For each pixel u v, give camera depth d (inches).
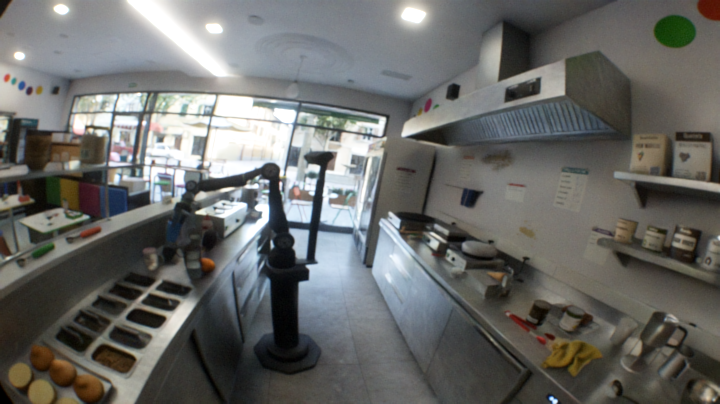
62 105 69.04
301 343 53.97
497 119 71.04
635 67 32.46
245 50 97.82
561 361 23.44
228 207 56.84
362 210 146.10
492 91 46.04
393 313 78.57
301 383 43.58
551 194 57.25
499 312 39.10
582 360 23.46
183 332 19.49
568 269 46.74
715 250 15.66
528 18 54.03
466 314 40.51
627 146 37.42
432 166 131.06
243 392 34.47
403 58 105.07
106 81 92.01
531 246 60.91
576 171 50.30
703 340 13.98
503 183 76.26
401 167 122.14
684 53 20.02
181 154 655.38
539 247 58.19
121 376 7.66
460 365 39.05
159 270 28.11
